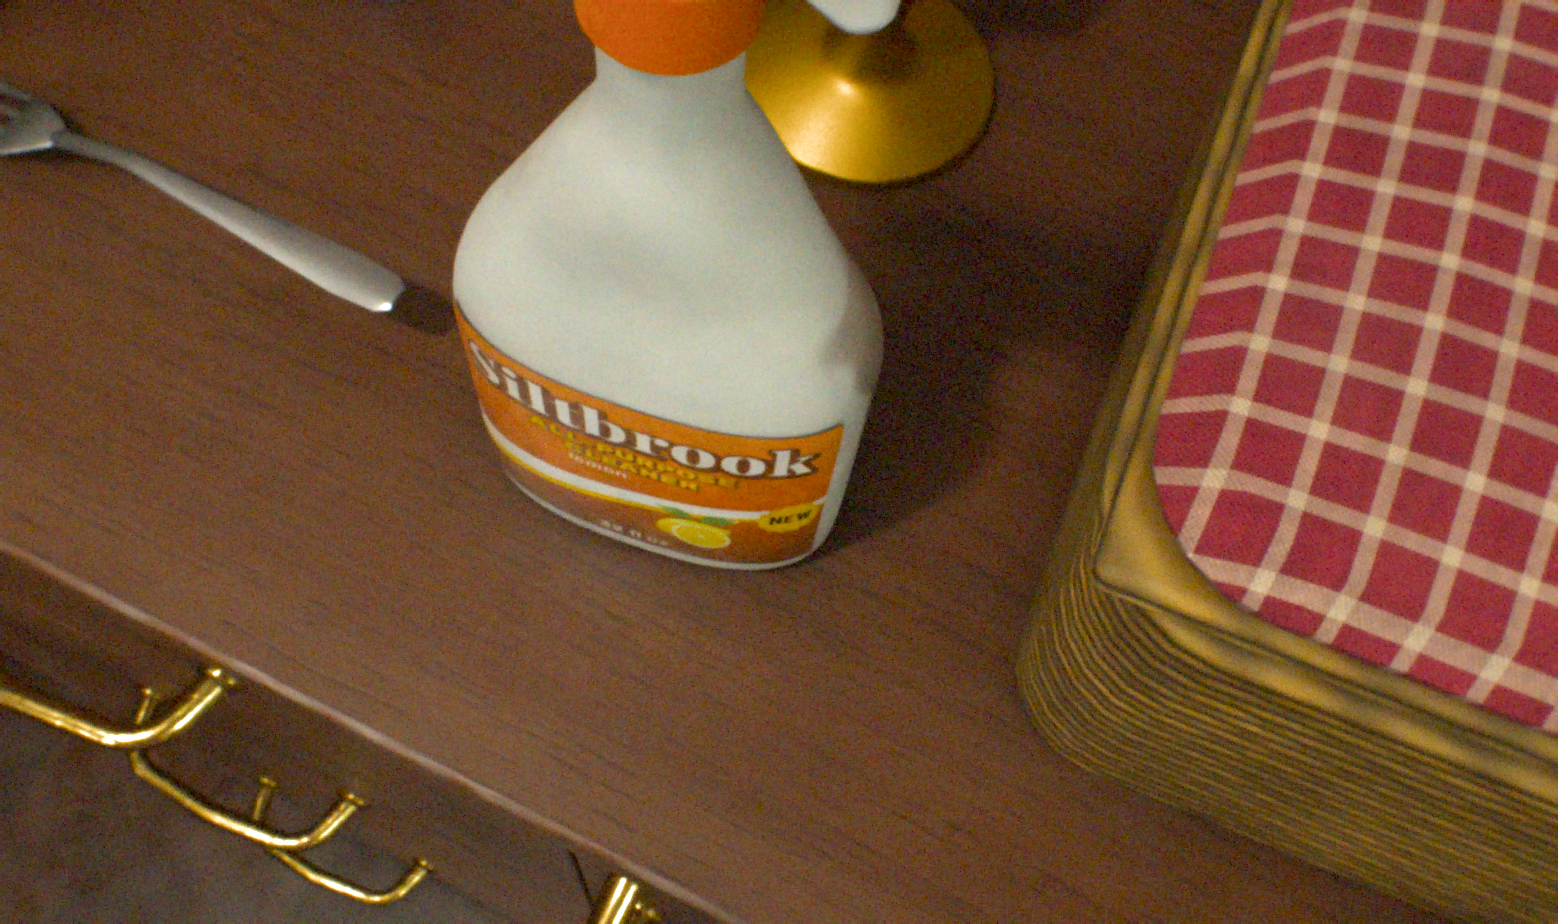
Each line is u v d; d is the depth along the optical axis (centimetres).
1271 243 27.9
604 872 54.0
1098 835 40.8
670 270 29.2
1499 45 29.5
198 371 44.0
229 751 94.7
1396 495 25.7
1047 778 41.3
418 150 47.7
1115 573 26.9
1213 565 26.1
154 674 69.3
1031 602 42.7
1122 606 30.3
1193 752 35.0
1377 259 27.5
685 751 40.8
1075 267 48.1
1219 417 26.4
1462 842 33.2
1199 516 26.2
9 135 45.8
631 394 33.2
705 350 31.5
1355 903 40.7
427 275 45.9
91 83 47.6
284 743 69.5
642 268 29.4
